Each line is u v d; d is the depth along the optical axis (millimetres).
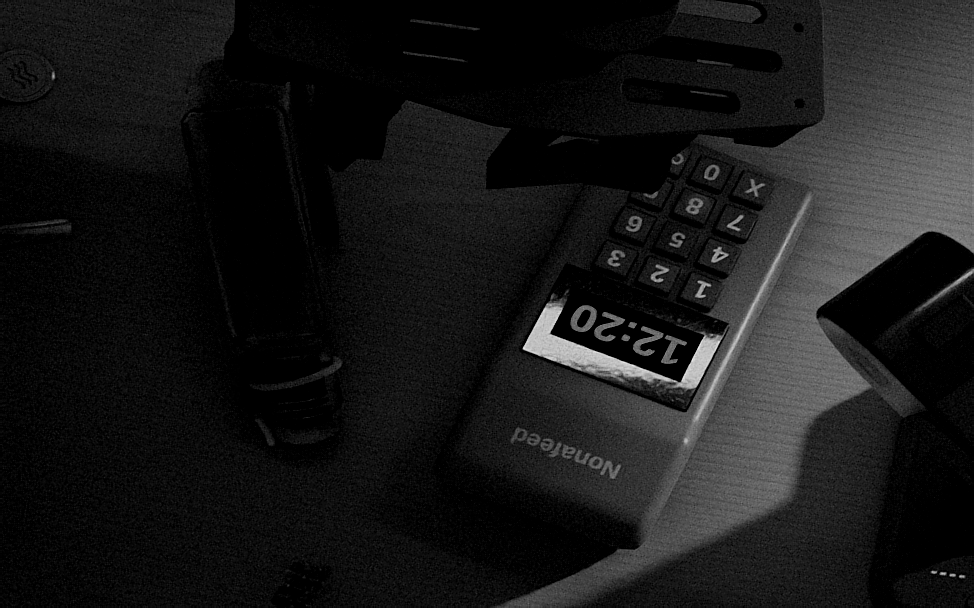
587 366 868
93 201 902
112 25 906
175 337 901
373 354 905
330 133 625
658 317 877
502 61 603
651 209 887
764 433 912
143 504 897
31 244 900
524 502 858
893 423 915
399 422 904
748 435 912
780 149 918
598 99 611
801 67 637
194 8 908
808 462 912
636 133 613
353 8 612
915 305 656
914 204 920
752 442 912
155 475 898
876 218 919
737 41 631
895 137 921
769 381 913
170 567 896
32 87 900
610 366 870
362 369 904
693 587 907
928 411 656
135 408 899
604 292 876
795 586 909
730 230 886
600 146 655
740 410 912
